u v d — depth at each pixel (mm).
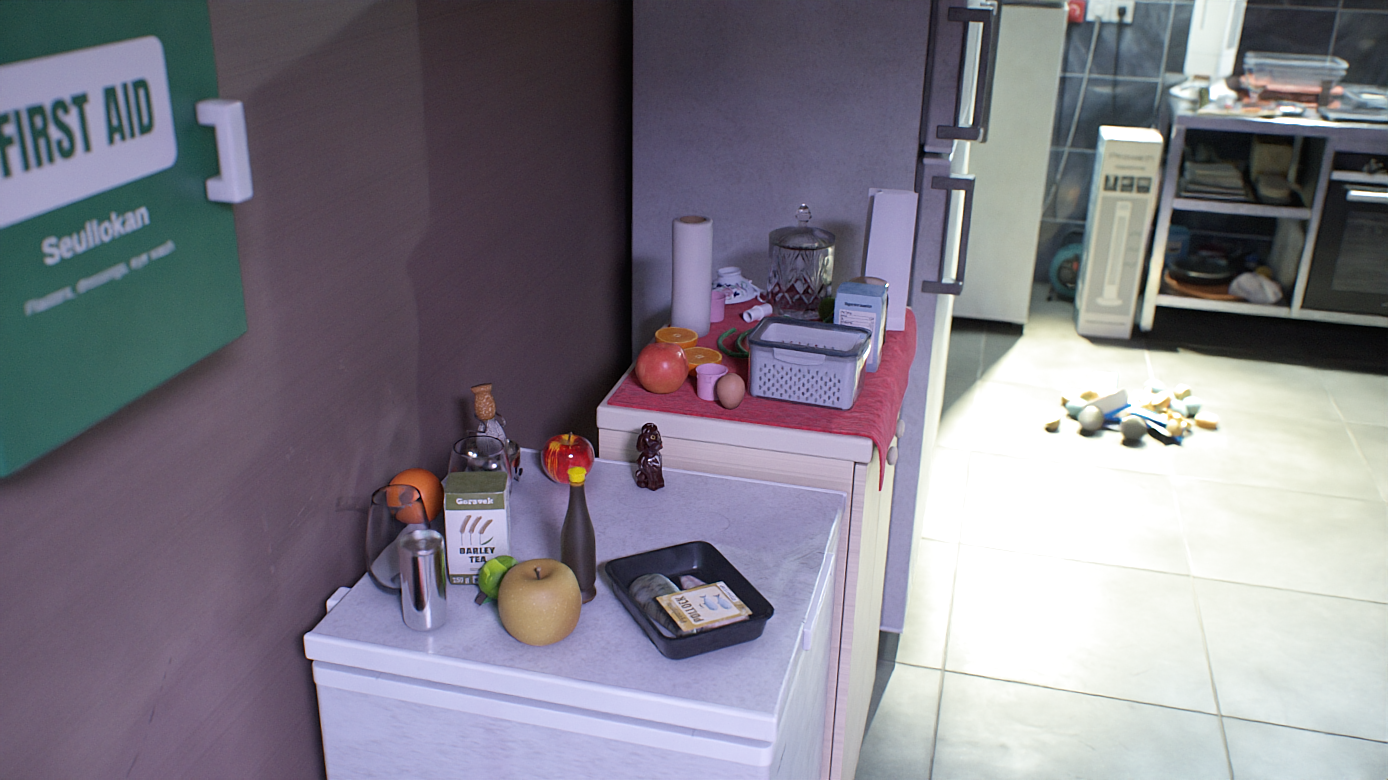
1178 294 4894
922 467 2922
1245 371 4661
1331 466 3946
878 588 2490
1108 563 3375
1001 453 3978
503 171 2107
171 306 1073
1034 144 4682
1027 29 4539
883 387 2024
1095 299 4908
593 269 2642
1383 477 3884
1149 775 2601
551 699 1446
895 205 2190
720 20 2525
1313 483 3836
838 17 2466
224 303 1146
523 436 2349
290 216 1492
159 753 1364
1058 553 3418
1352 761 2656
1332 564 3397
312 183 1531
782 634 1531
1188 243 5164
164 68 1028
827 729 2065
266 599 1539
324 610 1684
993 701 2816
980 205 4815
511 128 2119
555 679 1437
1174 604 3198
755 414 1919
